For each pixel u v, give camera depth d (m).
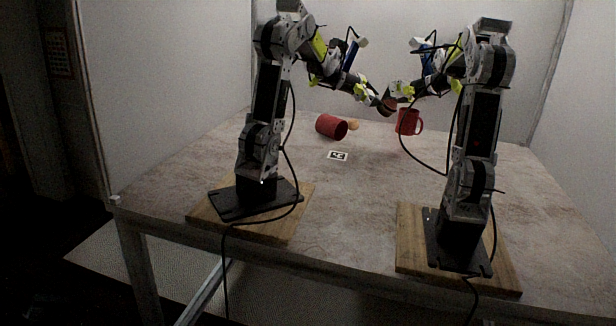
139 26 0.788
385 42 1.310
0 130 2.250
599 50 0.872
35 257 1.685
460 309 0.633
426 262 0.646
